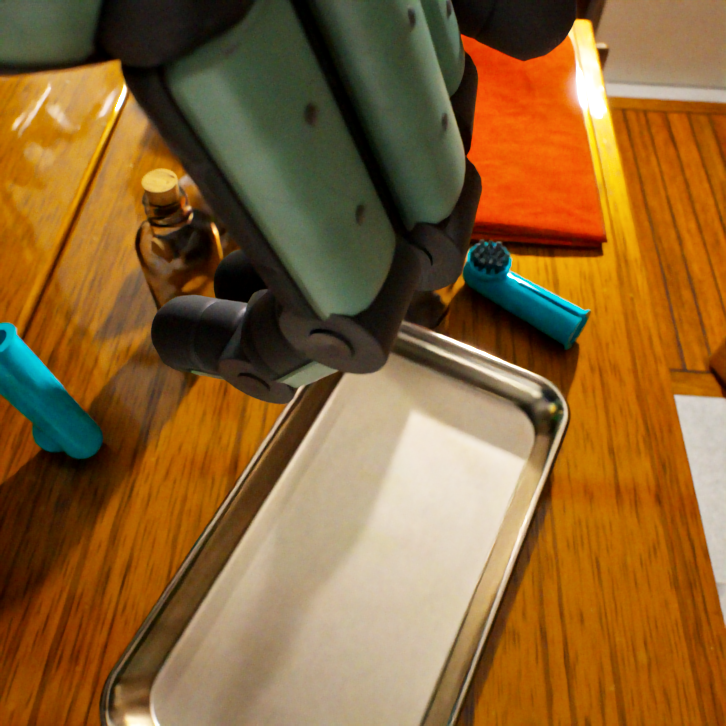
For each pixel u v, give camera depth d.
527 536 0.295
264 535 0.310
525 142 0.464
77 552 0.305
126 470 0.328
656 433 0.375
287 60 0.063
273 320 0.097
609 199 0.481
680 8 1.604
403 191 0.091
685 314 1.335
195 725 0.267
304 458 0.332
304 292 0.080
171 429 0.341
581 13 1.955
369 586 0.298
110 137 0.474
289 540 0.309
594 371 0.366
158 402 0.349
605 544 0.312
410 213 0.094
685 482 0.359
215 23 0.056
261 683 0.275
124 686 0.262
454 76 0.102
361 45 0.074
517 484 0.327
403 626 0.289
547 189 0.436
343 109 0.081
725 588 1.036
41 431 0.307
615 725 0.271
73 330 0.374
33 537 0.308
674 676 0.281
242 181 0.067
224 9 0.056
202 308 0.116
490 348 0.373
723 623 0.320
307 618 0.290
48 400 0.296
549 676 0.280
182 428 0.341
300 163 0.067
